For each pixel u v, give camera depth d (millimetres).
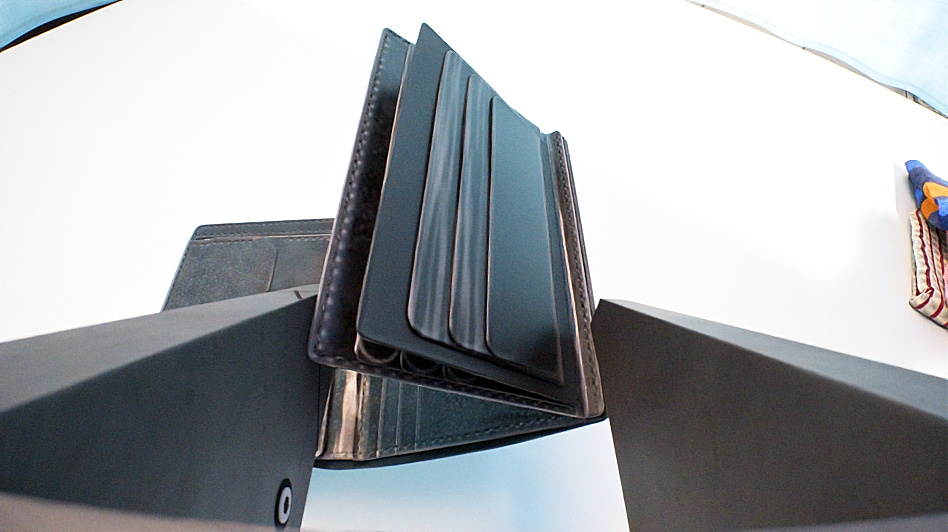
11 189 295
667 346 79
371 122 113
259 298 81
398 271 91
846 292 310
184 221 292
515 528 204
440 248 99
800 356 54
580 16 537
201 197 305
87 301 249
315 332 87
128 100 365
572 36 500
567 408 111
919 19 477
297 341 80
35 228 276
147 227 286
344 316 91
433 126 112
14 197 291
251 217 299
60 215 285
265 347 65
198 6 477
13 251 264
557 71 449
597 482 219
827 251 334
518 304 108
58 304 246
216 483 51
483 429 127
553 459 224
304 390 85
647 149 385
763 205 357
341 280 93
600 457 227
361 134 110
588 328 124
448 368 97
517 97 412
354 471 212
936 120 503
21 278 253
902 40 501
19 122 339
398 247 92
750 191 366
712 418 64
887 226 361
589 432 234
